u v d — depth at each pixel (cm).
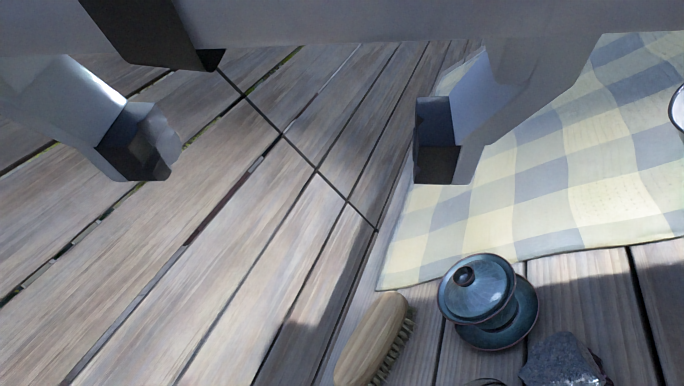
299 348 70.4
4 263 44.9
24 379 42.9
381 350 45.8
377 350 45.5
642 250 35.9
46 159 51.4
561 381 29.4
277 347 67.2
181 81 70.9
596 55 67.1
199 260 62.2
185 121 68.8
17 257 45.9
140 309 53.7
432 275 54.3
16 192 47.9
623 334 31.8
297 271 76.0
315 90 99.8
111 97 9.2
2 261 44.8
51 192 50.6
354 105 111.1
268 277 70.6
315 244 81.9
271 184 78.6
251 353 63.4
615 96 55.0
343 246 88.0
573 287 38.1
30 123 7.9
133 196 58.0
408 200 77.0
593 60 66.6
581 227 42.1
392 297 50.1
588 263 38.9
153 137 9.5
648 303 32.2
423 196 73.9
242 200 72.2
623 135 48.1
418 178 8.6
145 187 59.7
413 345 47.6
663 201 37.6
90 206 53.3
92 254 51.6
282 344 68.1
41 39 5.1
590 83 62.0
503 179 59.4
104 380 48.2
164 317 55.6
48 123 7.8
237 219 70.0
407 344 48.4
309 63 101.8
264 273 70.3
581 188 46.6
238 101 82.3
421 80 153.0
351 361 46.4
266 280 70.1
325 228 85.7
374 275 66.1
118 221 55.3
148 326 53.7
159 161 9.7
